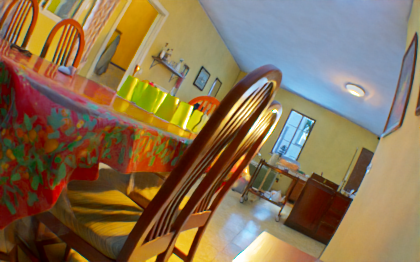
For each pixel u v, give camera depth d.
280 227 4.021
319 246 3.822
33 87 0.444
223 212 3.438
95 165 0.528
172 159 0.807
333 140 7.675
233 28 5.538
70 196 0.753
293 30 4.291
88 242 0.646
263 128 1.240
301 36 4.347
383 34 2.867
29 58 0.794
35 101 0.436
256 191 4.592
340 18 3.182
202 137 0.615
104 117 0.525
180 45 5.113
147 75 4.654
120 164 0.586
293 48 5.008
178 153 0.835
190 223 1.164
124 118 0.568
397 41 2.768
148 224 0.625
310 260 1.055
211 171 0.897
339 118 7.704
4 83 0.434
